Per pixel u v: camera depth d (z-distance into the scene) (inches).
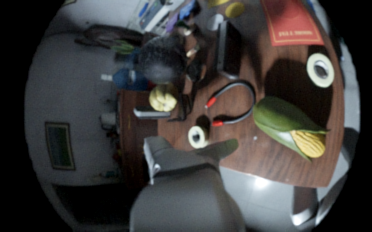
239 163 8.98
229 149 6.61
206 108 11.96
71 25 24.33
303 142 4.07
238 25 8.89
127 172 44.10
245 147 8.72
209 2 11.32
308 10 3.12
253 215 29.66
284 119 4.84
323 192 11.91
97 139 48.49
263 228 24.42
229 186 39.78
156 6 23.30
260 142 7.82
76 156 38.69
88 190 119.44
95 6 22.53
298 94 5.75
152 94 13.38
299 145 4.27
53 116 29.68
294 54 5.62
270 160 7.06
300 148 4.26
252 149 8.26
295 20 4.68
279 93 6.83
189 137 12.62
